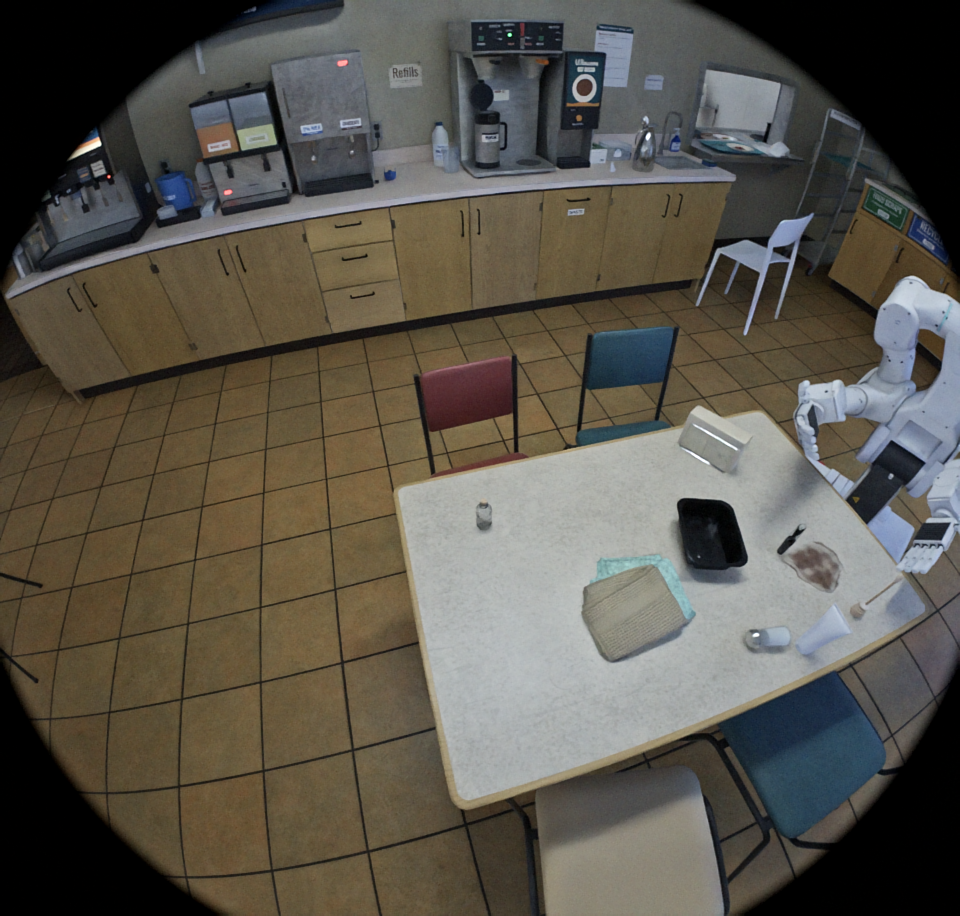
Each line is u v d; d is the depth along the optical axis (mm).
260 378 2763
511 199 2536
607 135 3014
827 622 802
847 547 1045
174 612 1740
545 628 940
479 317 3158
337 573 1862
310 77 1981
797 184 3673
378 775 1372
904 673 1491
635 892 835
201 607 1758
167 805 1273
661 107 2955
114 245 2086
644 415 2476
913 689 1442
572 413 2495
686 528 1096
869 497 1248
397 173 2670
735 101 4373
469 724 819
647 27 2510
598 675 873
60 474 2257
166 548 1945
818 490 1167
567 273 3000
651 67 2727
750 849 1179
